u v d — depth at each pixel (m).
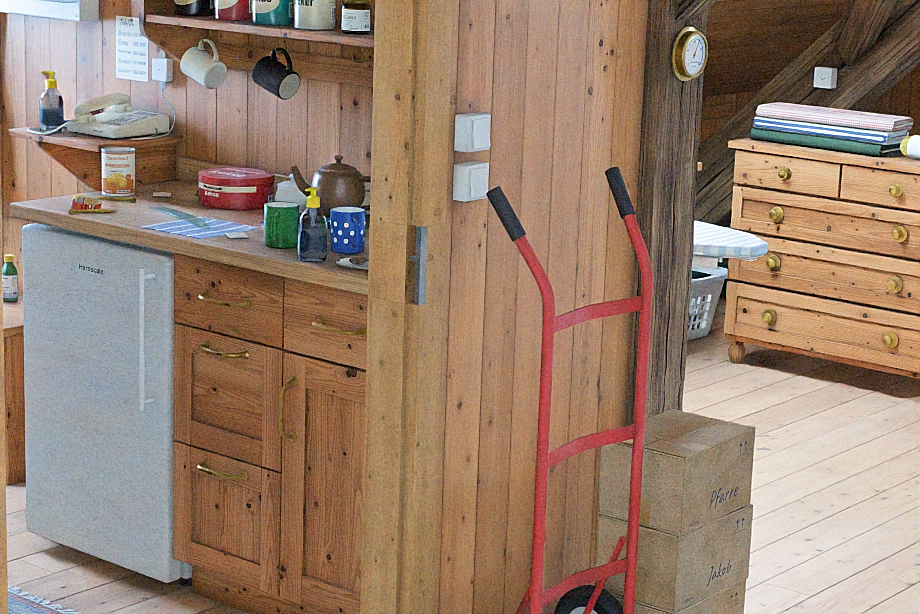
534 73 4.189
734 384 7.014
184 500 4.750
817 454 6.214
